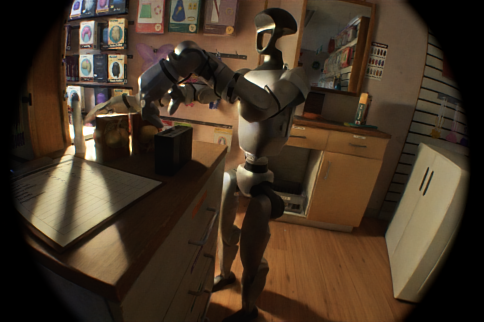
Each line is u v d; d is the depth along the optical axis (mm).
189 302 529
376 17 1435
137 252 236
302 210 1752
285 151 1885
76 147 502
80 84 1960
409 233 1186
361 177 1475
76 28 1775
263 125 641
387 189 1861
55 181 346
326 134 1418
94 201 311
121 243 245
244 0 1534
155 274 291
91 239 241
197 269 574
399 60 1507
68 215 267
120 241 248
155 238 271
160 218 305
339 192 1537
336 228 1703
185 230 411
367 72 1578
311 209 1615
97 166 434
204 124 1901
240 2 1543
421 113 1586
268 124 633
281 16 568
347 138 1404
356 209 1559
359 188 1503
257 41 652
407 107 1610
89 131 788
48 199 291
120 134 472
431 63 1442
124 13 1549
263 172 755
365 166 1445
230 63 1707
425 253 903
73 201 300
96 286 194
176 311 418
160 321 328
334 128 1387
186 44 389
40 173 363
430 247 886
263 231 688
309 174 1752
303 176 1935
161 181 411
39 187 317
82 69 1743
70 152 502
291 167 1924
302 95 545
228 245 1000
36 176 349
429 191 1077
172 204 345
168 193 377
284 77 517
